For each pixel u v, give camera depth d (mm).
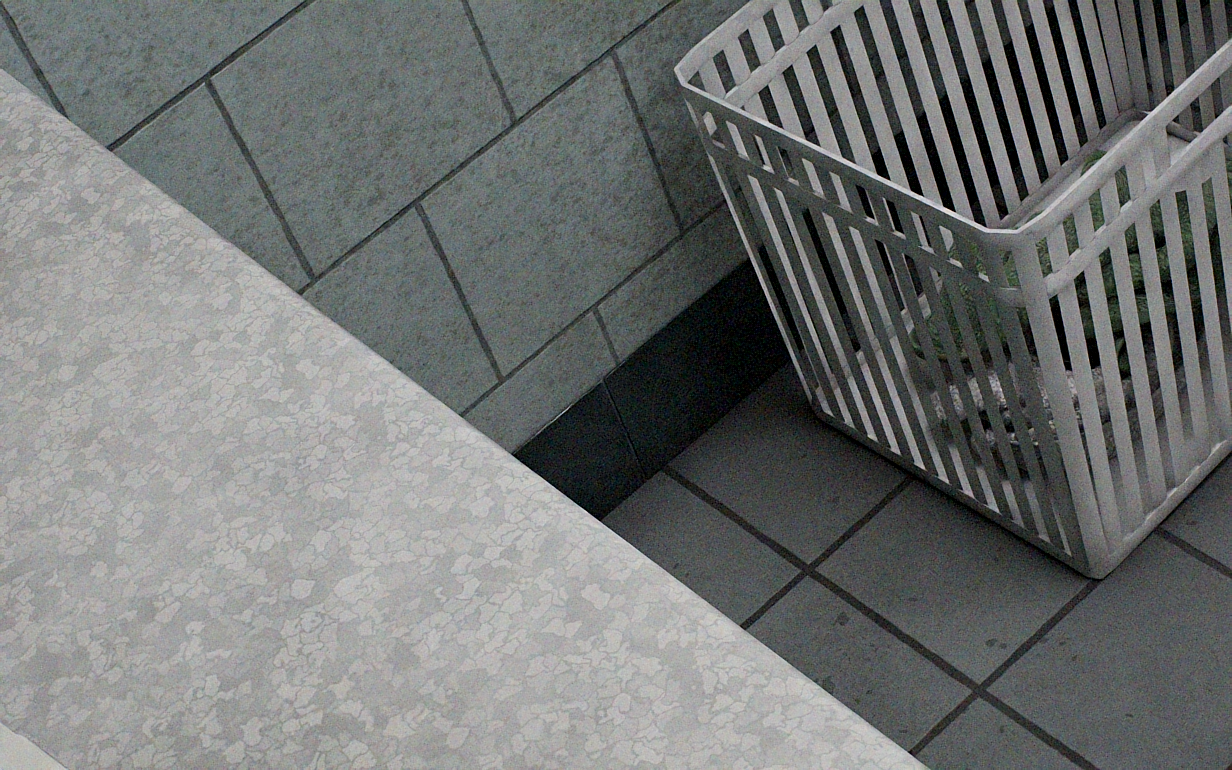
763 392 1635
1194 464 1477
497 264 1444
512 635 330
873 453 1568
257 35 1266
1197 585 1421
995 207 1647
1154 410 1486
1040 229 1235
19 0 1169
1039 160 1710
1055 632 1429
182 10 1231
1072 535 1422
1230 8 1761
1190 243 1472
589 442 1558
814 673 1462
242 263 404
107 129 1233
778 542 1541
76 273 415
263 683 337
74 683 348
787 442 1597
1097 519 1405
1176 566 1435
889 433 1569
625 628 325
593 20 1408
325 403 373
